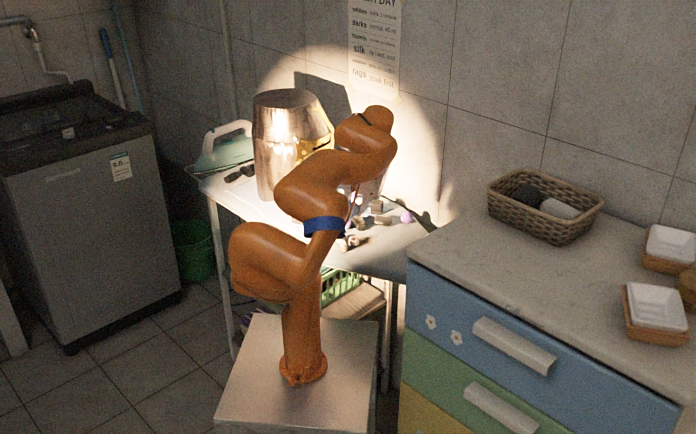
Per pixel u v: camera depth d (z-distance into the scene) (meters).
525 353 1.080
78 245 2.321
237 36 2.226
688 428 1.090
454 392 1.329
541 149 1.458
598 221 1.348
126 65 2.841
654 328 0.987
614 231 1.312
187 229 3.005
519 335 1.118
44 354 2.517
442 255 1.237
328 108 1.995
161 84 2.838
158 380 2.387
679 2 1.122
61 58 2.626
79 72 2.702
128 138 2.289
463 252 1.246
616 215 1.379
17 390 2.347
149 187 2.440
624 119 1.281
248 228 1.095
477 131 1.579
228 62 2.312
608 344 1.009
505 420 1.187
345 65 1.856
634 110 1.258
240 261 1.109
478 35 1.467
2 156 2.038
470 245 1.269
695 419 1.119
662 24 1.157
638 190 1.318
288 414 1.409
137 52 2.853
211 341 2.578
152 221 2.511
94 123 2.262
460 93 1.573
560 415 1.119
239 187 1.984
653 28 1.171
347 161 1.187
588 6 1.247
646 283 1.152
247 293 1.287
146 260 2.568
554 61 1.348
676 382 0.935
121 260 2.482
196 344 2.562
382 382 2.289
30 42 2.516
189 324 2.673
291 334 1.430
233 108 2.414
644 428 0.990
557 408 1.118
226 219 2.874
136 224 2.465
